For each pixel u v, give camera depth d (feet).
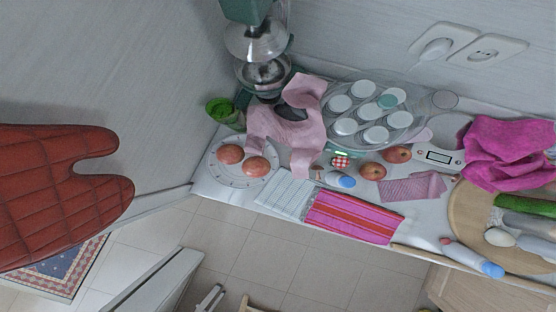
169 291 3.131
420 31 1.113
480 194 1.695
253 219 4.561
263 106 1.551
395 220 1.681
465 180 1.710
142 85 0.829
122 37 0.665
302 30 1.373
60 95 0.577
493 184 1.605
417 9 0.989
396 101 1.197
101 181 0.654
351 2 1.052
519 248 1.645
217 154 1.632
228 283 4.401
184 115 1.221
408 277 4.428
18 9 0.433
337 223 1.686
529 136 1.465
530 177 1.559
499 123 1.655
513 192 1.698
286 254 4.476
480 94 1.536
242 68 1.282
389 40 1.243
